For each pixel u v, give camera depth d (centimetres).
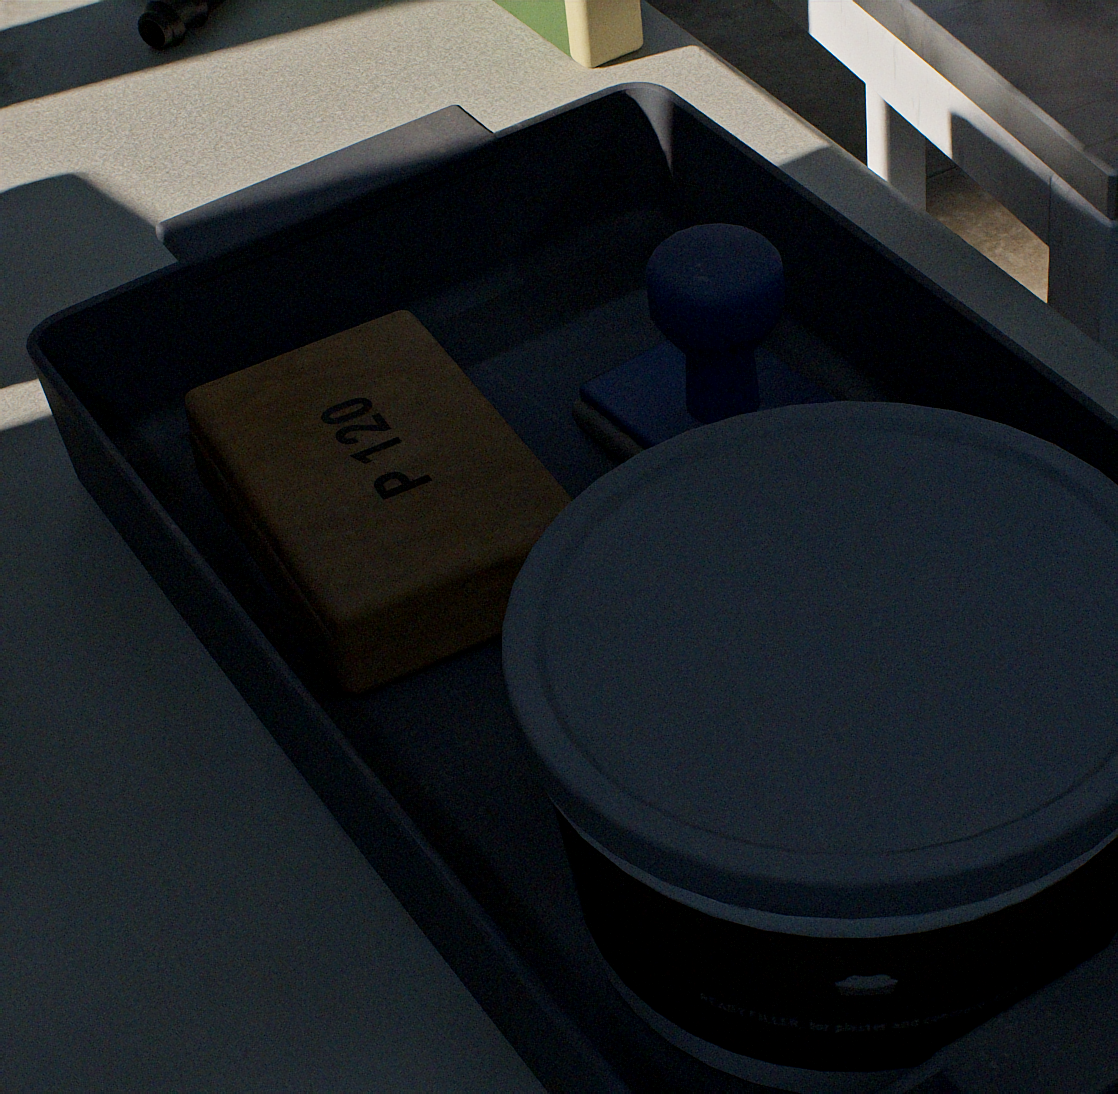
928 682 42.6
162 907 50.4
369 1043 47.3
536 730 42.3
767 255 55.4
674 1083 45.4
